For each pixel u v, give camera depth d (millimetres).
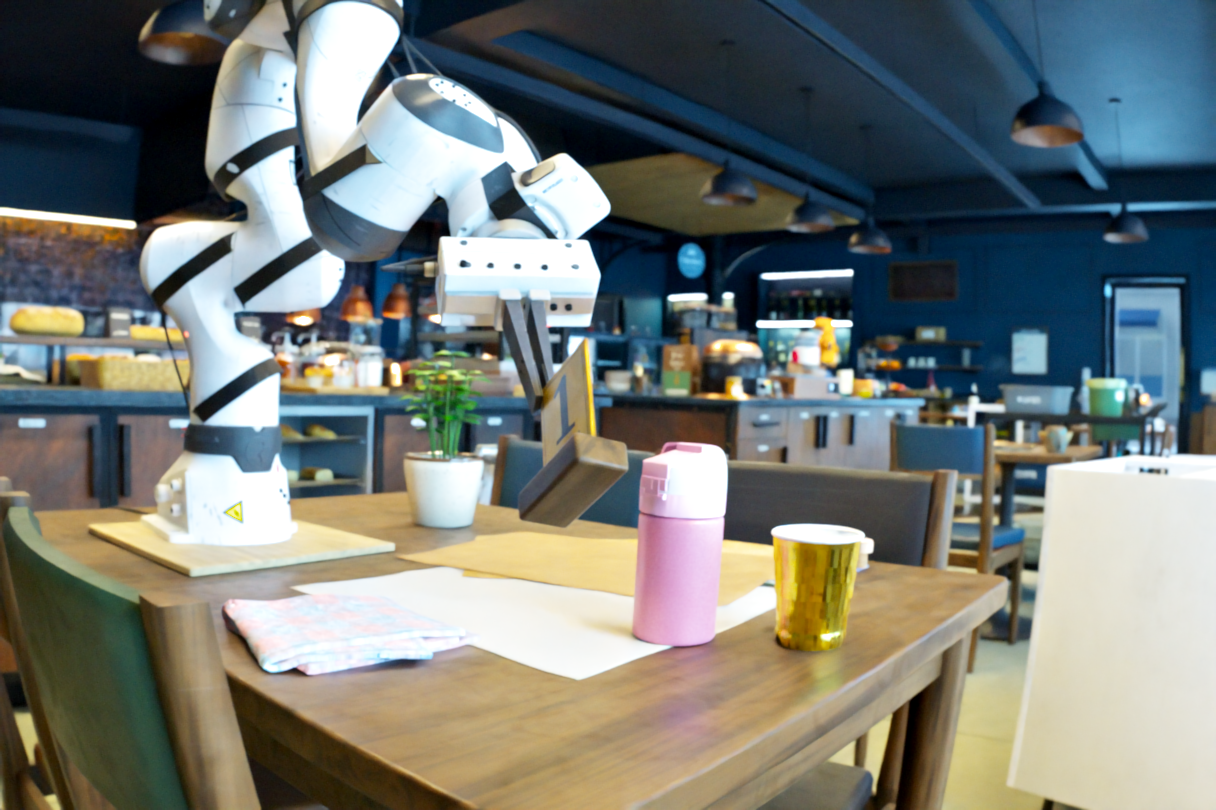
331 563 990
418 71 3427
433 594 872
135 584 805
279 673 598
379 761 468
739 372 4716
